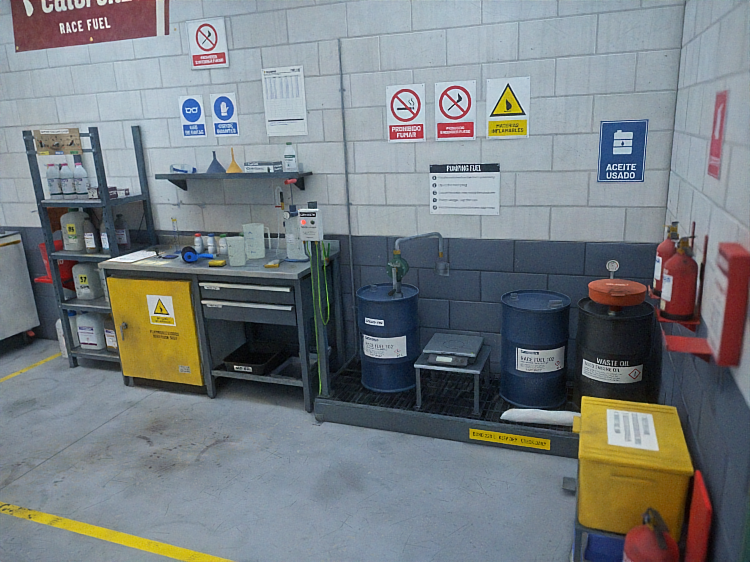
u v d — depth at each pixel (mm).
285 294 3365
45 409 3736
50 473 3022
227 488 2829
